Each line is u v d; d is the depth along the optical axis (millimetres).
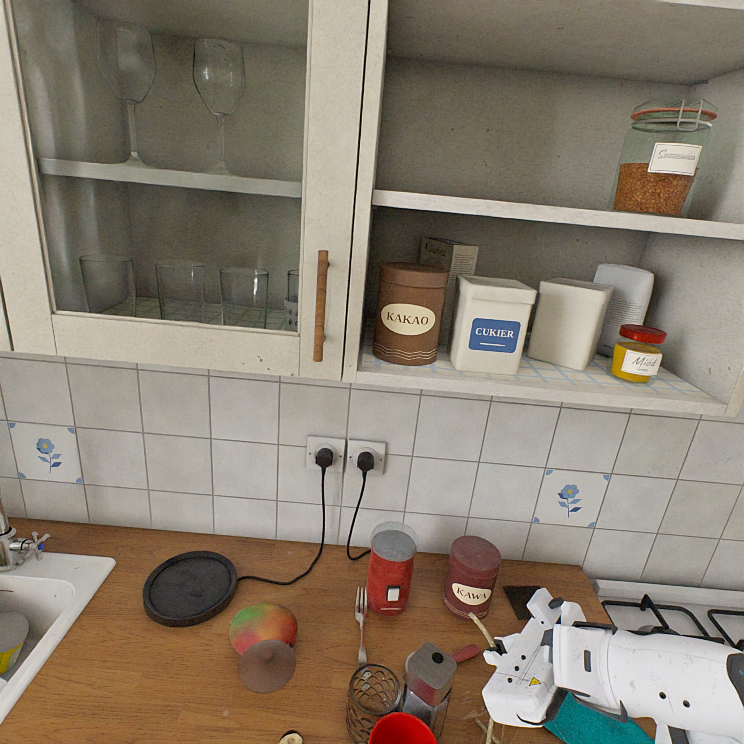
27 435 1033
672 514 1074
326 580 1014
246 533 1116
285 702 764
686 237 752
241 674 697
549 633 594
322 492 1034
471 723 759
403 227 861
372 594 936
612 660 529
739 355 624
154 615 875
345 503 1081
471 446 1022
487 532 1101
